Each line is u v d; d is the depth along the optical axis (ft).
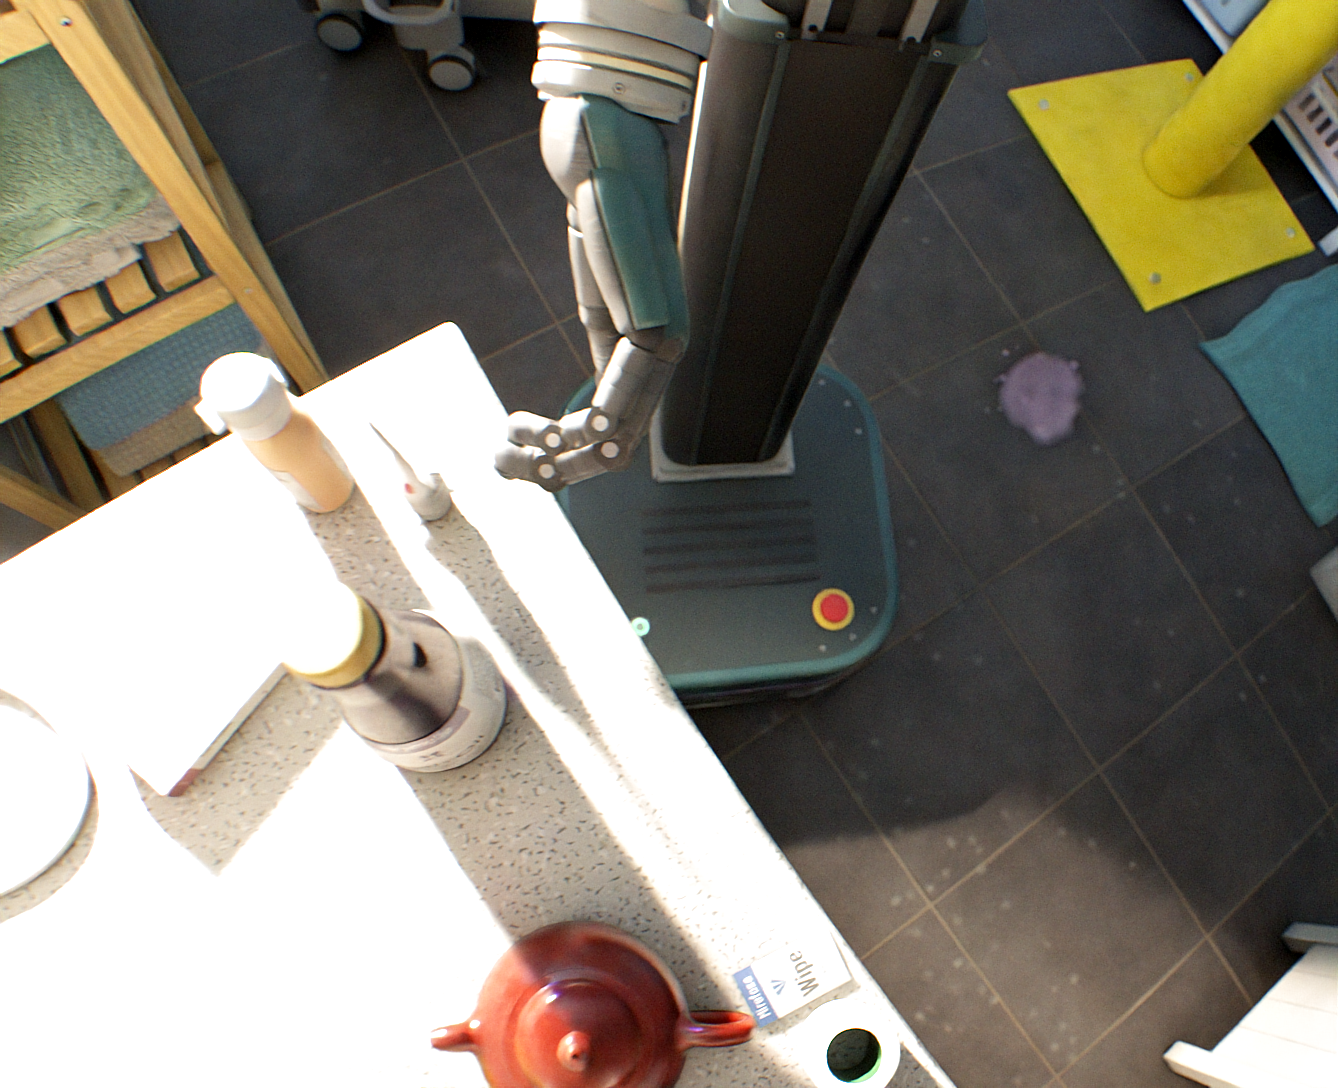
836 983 1.343
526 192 4.056
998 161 5.150
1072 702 4.699
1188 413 5.317
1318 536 5.537
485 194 3.977
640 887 1.269
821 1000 1.337
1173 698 4.930
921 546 4.538
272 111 3.606
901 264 4.777
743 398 2.831
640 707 1.315
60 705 0.989
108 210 1.870
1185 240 5.526
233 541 1.117
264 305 2.387
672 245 1.070
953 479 4.667
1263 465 5.467
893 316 4.703
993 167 5.128
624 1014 1.079
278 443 0.971
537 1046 1.022
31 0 1.219
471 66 3.869
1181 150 5.201
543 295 4.022
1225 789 4.958
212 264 2.102
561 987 1.060
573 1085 1.029
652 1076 1.097
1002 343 4.922
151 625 1.055
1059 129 5.322
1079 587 4.830
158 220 2.030
